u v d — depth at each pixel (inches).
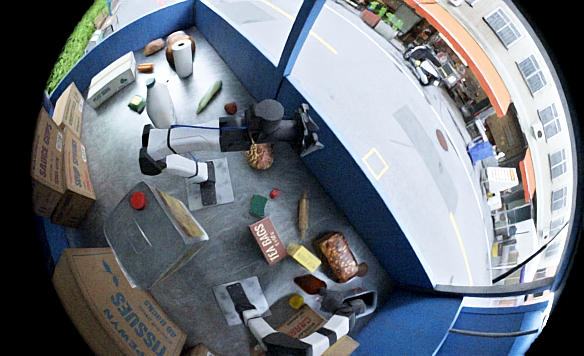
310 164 33.84
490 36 84.98
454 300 19.37
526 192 126.81
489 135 269.91
